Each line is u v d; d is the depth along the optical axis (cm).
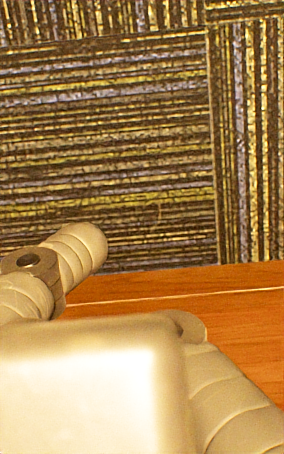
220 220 84.5
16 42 74.0
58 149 80.0
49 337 5.3
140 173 81.4
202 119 78.1
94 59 74.9
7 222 84.8
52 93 76.7
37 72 75.6
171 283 69.8
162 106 77.4
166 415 5.2
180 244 86.2
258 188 82.3
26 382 5.2
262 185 82.1
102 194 82.8
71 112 77.8
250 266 71.0
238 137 79.2
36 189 82.6
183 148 79.9
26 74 75.7
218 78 75.8
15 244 86.3
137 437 5.2
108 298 68.7
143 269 88.0
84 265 20.0
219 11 72.3
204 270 71.2
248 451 12.4
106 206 83.6
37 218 84.5
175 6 72.1
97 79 75.9
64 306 19.7
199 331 15.5
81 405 5.2
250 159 80.5
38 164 81.0
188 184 82.1
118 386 5.2
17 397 5.2
